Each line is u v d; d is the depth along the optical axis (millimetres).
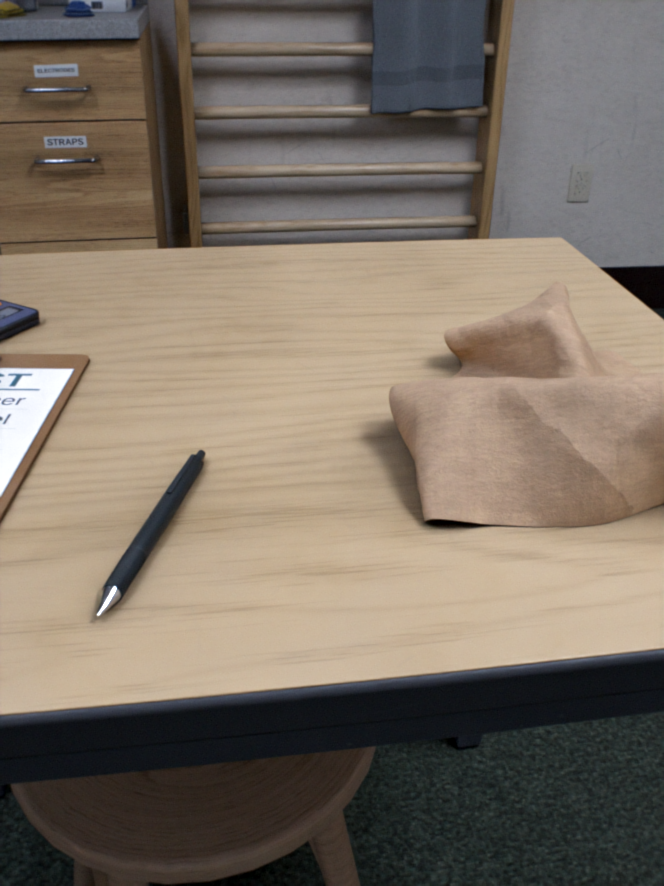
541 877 1064
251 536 439
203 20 2137
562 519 448
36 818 627
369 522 451
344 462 502
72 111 1769
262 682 352
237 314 697
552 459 449
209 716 348
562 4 2241
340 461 503
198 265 801
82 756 402
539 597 401
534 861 1083
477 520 447
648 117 2437
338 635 377
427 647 371
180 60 2057
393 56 2130
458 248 858
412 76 2169
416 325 683
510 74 2319
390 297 736
